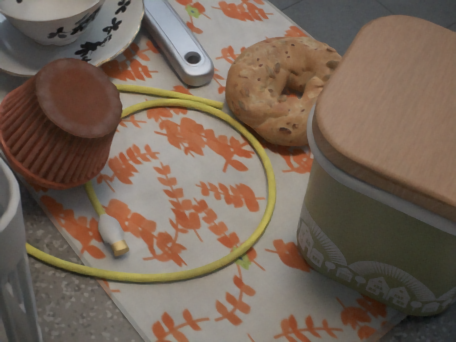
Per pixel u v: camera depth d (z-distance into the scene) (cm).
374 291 43.7
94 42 55.3
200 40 57.4
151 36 57.4
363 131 37.0
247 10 59.9
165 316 43.2
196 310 43.6
